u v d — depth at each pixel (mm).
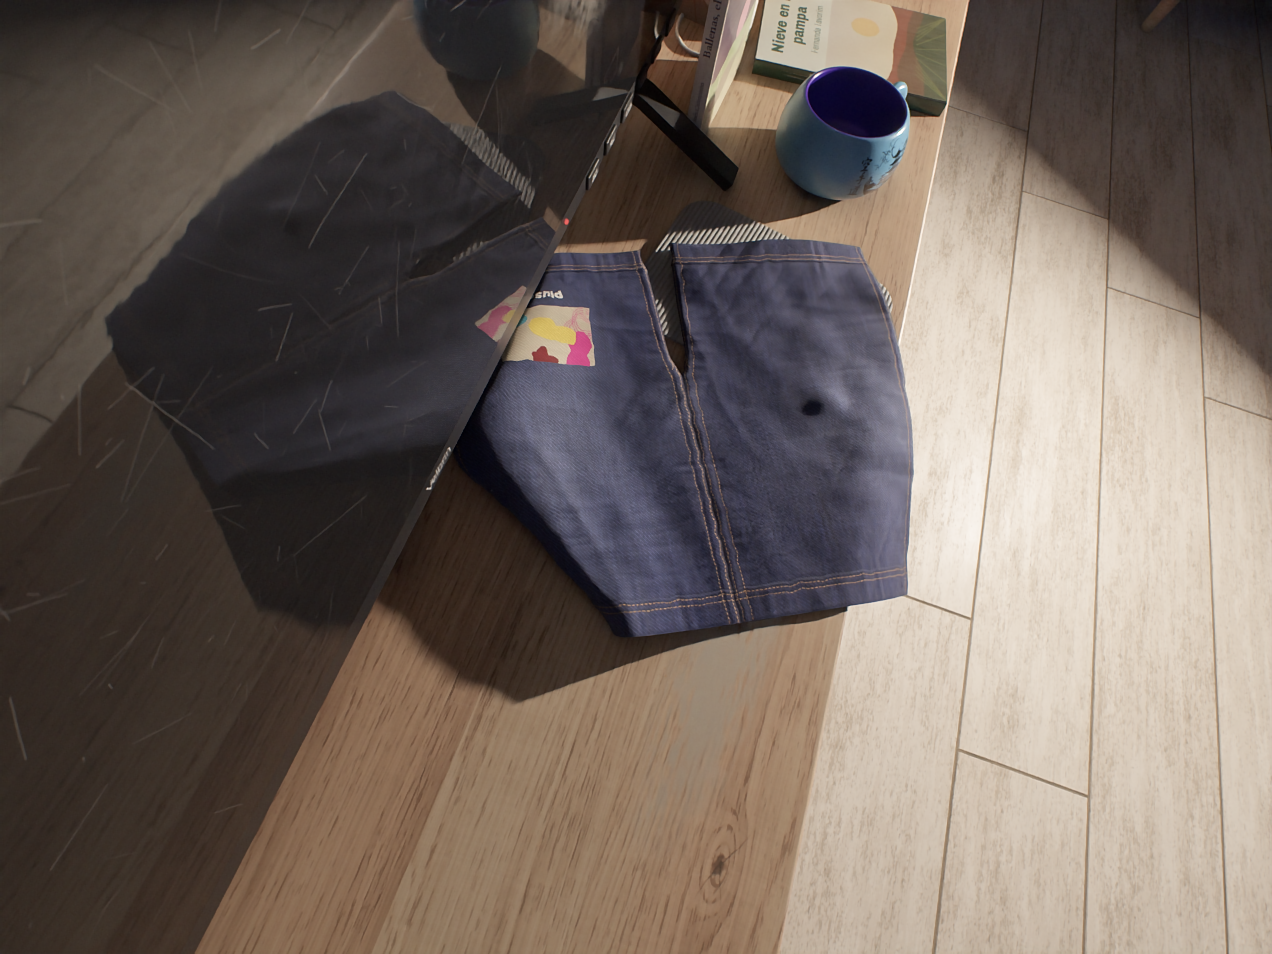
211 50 130
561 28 304
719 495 430
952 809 898
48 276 114
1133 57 1641
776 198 547
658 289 492
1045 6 1689
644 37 459
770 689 388
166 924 234
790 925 823
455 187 255
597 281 480
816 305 498
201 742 215
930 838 880
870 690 950
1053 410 1183
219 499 181
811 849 860
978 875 869
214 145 138
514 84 275
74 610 145
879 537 439
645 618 382
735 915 340
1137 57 1643
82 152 112
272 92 149
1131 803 926
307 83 159
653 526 415
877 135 561
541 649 383
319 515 239
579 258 488
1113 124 1528
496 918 329
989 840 887
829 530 428
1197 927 872
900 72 608
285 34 147
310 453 218
